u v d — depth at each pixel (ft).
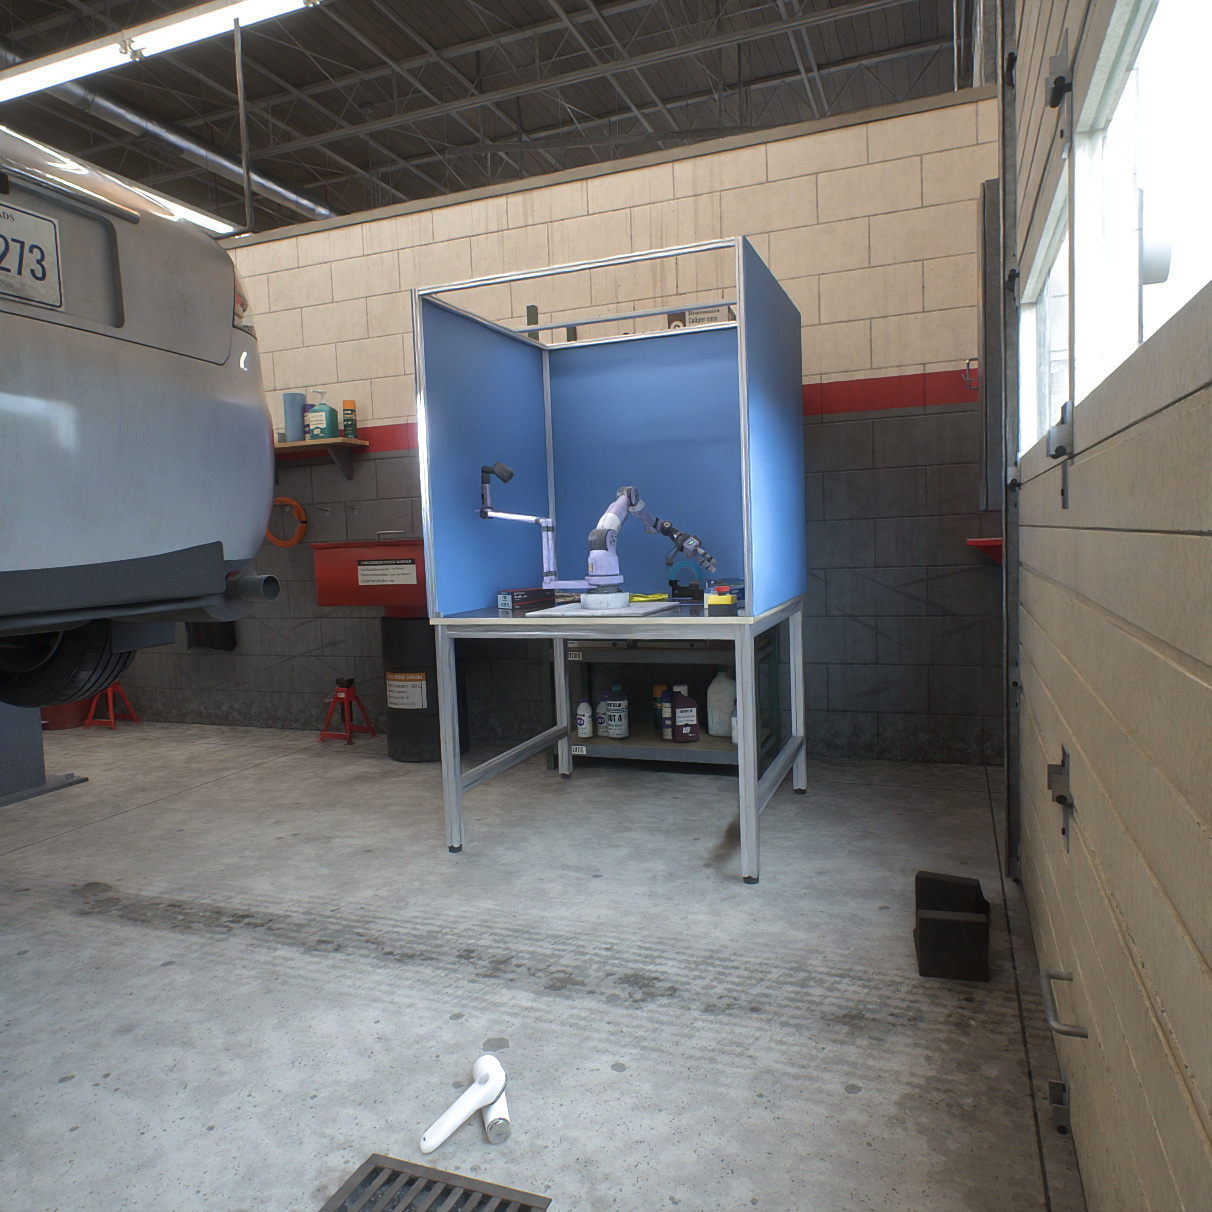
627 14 25.062
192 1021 6.202
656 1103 5.109
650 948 7.025
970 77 21.681
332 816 10.794
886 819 9.881
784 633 12.732
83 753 14.793
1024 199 6.626
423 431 9.045
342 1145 4.857
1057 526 4.828
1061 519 4.631
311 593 15.694
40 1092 5.447
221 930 7.673
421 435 9.057
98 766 13.836
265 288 15.525
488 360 10.438
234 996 6.527
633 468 11.556
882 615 12.225
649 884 8.310
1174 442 2.284
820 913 7.540
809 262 12.199
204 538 6.102
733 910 7.668
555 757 12.591
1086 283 4.199
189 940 7.500
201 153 27.343
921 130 11.562
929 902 7.098
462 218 14.044
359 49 26.294
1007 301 7.789
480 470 10.232
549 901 8.012
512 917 7.703
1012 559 7.940
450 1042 5.816
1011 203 7.717
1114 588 3.147
